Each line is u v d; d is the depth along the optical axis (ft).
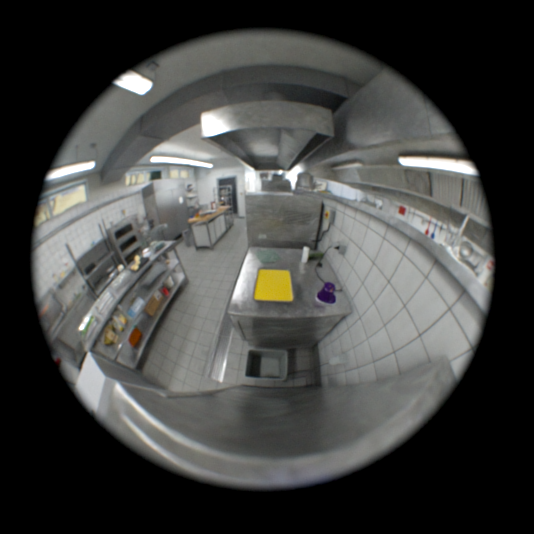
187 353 3.153
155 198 6.740
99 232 2.607
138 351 1.938
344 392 0.604
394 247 1.007
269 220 3.974
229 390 1.221
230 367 3.009
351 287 2.173
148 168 5.925
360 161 3.913
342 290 2.426
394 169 2.257
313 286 2.642
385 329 0.921
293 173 17.746
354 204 1.798
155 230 5.006
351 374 1.167
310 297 2.379
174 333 3.767
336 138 2.020
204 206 16.331
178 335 3.740
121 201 4.172
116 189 3.182
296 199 3.473
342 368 1.541
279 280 2.734
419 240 0.477
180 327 4.104
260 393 1.343
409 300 0.629
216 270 7.723
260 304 2.287
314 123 1.630
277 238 4.327
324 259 3.571
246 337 2.889
